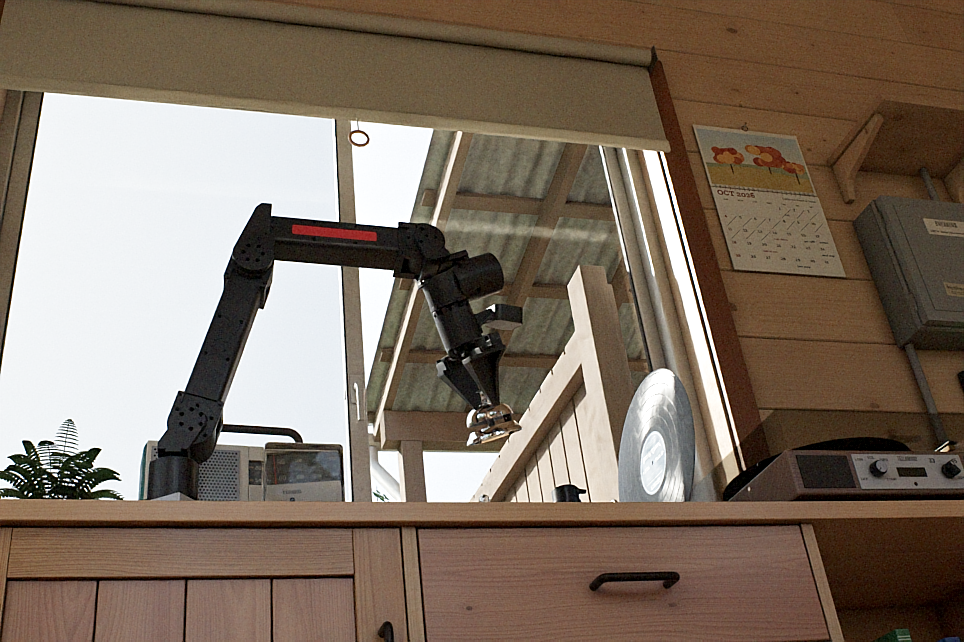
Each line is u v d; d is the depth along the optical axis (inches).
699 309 84.09
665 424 63.83
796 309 86.81
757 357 82.93
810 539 54.77
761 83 101.96
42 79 77.81
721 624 50.83
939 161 98.56
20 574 43.80
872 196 97.12
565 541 51.14
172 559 45.82
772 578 52.93
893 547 60.87
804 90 103.14
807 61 105.86
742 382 80.24
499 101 89.24
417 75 88.44
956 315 85.12
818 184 96.05
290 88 83.98
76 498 55.07
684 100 97.80
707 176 92.42
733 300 85.55
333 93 84.87
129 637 43.84
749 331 84.18
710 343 82.18
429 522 49.43
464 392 59.76
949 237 90.06
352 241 58.72
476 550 49.71
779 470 57.68
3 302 73.18
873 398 83.72
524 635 48.03
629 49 95.53
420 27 90.15
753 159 95.16
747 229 89.99
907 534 59.05
